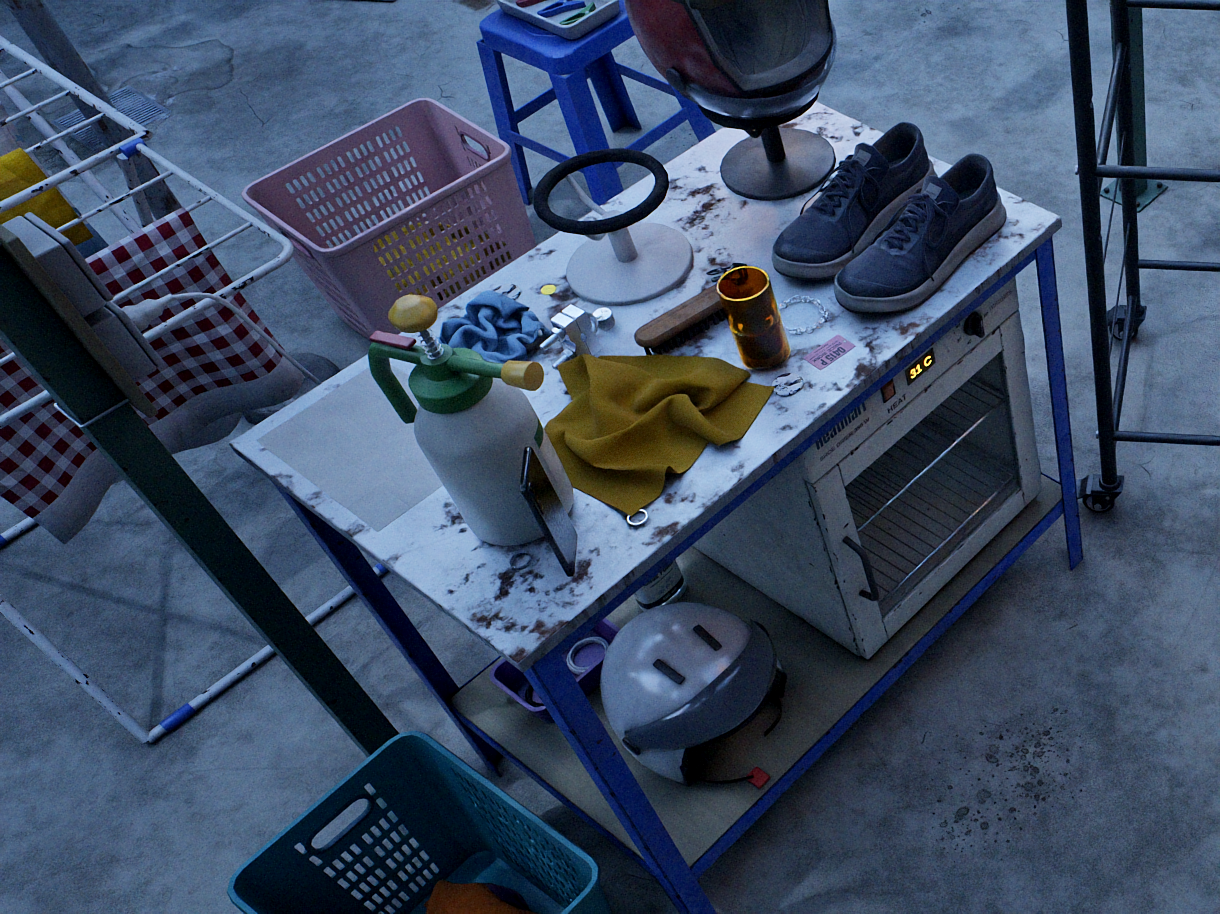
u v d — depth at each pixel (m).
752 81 1.878
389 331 2.891
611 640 2.258
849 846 2.264
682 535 1.666
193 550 1.786
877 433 1.985
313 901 2.027
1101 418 2.516
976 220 1.969
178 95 3.606
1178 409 2.899
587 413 1.770
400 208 3.081
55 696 2.439
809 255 1.912
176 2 3.894
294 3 3.894
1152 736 2.398
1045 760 2.367
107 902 2.196
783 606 2.325
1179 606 2.575
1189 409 2.899
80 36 3.781
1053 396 2.278
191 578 2.606
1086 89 2.005
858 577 2.108
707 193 2.071
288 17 3.847
